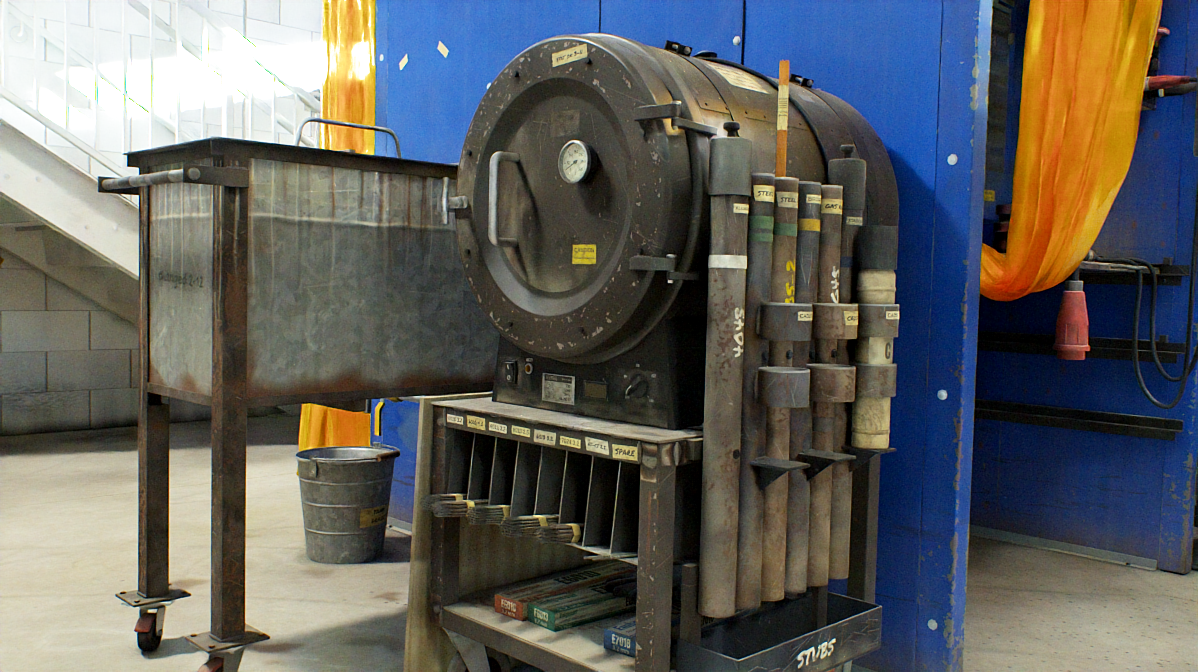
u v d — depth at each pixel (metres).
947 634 2.068
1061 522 3.356
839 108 2.038
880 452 1.749
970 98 2.013
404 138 3.365
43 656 2.228
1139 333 3.179
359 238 2.174
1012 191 3.387
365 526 3.004
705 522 1.598
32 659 2.209
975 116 2.013
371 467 2.985
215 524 2.014
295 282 2.078
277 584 2.785
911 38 2.098
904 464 2.128
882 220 2.004
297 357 2.090
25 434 5.178
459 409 1.922
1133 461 3.198
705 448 1.597
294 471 4.376
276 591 2.724
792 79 2.086
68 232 4.126
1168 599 2.857
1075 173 2.326
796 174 1.807
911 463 2.117
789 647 1.630
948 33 2.042
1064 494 3.348
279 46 5.977
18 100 3.993
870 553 2.024
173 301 2.144
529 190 1.836
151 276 2.222
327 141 3.758
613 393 1.780
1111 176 3.227
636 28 2.625
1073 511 3.329
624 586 1.943
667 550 1.602
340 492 2.958
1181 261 3.089
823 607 1.886
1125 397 3.211
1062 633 2.549
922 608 2.106
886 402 1.760
